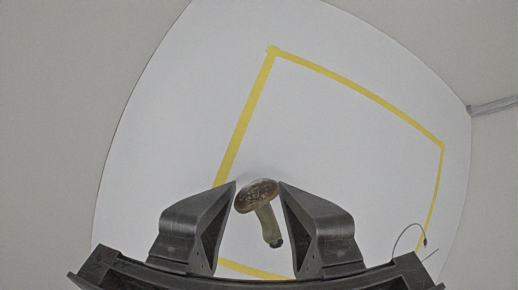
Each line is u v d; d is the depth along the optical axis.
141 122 0.337
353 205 0.317
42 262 0.143
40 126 0.145
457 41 0.203
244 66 0.348
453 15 0.159
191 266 0.057
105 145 0.315
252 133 0.333
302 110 0.337
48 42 0.110
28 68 0.097
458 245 0.264
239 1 0.371
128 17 0.230
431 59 0.325
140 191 0.321
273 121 0.335
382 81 0.346
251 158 0.328
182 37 0.358
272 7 0.368
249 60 0.349
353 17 0.368
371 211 0.314
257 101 0.339
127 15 0.225
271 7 0.368
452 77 0.310
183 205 0.080
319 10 0.368
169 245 0.061
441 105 0.342
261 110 0.337
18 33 0.063
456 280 0.202
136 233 0.311
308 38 0.357
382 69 0.350
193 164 0.327
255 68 0.347
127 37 0.256
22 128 0.113
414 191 0.317
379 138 0.331
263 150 0.329
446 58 0.276
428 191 0.315
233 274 0.303
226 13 0.366
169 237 0.065
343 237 0.062
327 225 0.064
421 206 0.312
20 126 0.109
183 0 0.345
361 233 0.309
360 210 0.315
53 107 0.161
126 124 0.336
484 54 0.156
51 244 0.175
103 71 0.240
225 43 0.355
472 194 0.281
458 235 0.282
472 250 0.201
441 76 0.345
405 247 0.301
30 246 0.123
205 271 0.074
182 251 0.059
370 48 0.357
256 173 0.325
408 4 0.230
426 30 0.257
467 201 0.295
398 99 0.341
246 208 0.113
